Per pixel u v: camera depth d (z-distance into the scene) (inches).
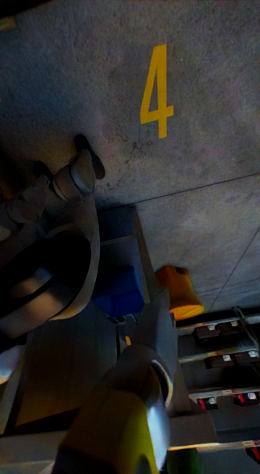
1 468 15.25
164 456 4.10
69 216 11.46
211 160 29.94
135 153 27.67
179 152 28.29
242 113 24.95
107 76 20.49
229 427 82.52
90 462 3.08
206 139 27.18
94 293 32.24
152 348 6.33
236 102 23.84
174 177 31.71
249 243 51.10
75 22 17.25
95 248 11.27
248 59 20.66
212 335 92.88
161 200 35.44
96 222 14.47
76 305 8.01
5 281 6.34
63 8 16.55
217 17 17.96
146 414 4.02
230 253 54.30
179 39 18.85
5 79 19.78
